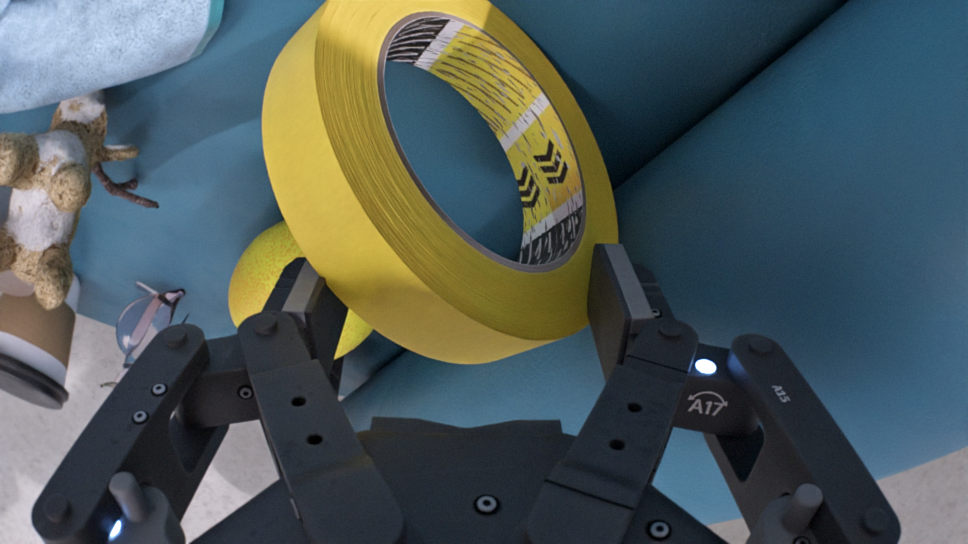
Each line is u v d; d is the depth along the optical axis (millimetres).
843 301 122
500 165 264
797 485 84
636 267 150
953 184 95
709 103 223
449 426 96
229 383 111
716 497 177
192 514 583
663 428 86
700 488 176
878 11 118
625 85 219
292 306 124
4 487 460
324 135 119
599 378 190
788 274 134
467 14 176
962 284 97
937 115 98
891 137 109
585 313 164
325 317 135
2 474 466
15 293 296
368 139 127
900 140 107
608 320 138
